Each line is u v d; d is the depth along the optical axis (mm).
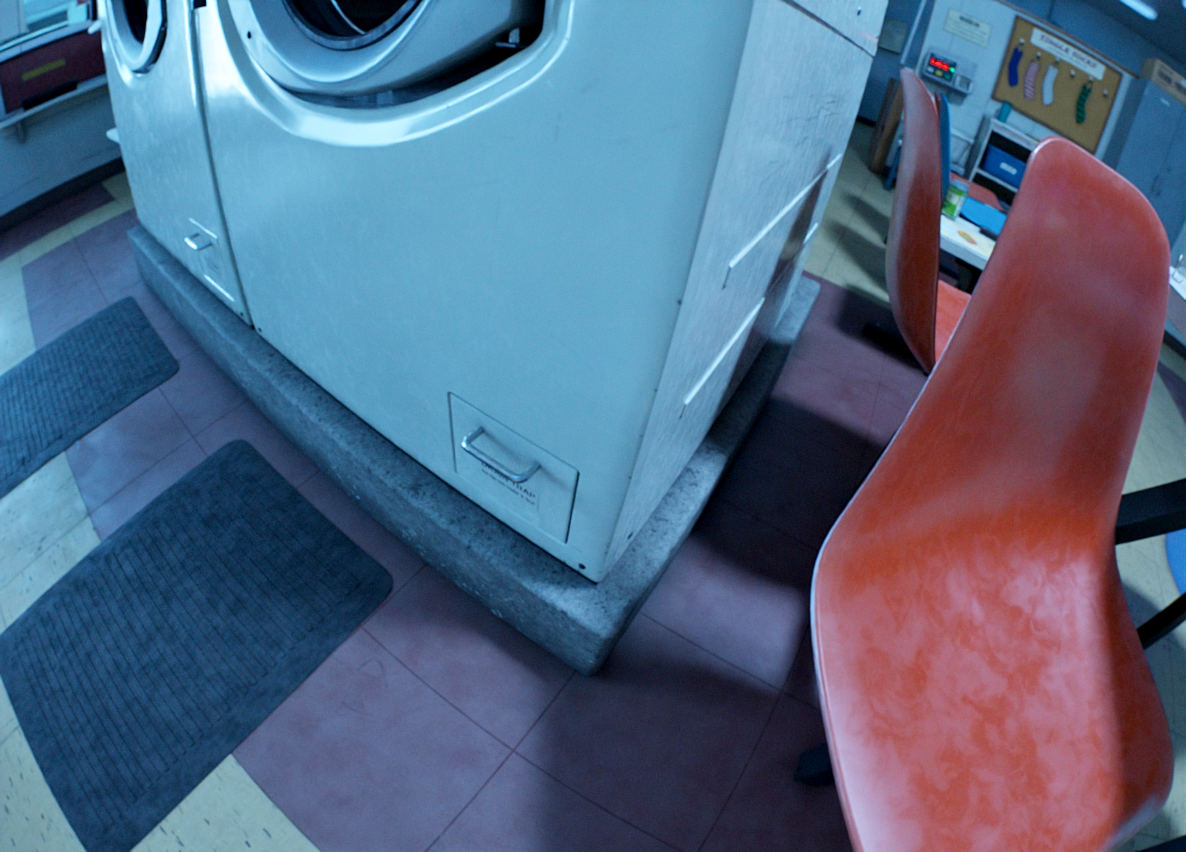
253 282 784
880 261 2061
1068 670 308
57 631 537
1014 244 276
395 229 478
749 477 1046
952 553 401
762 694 702
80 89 1589
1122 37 2968
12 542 618
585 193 340
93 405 926
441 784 558
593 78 288
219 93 553
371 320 596
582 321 405
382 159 435
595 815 550
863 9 501
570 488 538
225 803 456
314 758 547
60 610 567
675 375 424
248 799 472
